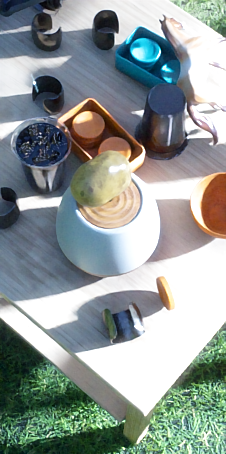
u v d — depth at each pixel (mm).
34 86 1443
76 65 1501
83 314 1285
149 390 1234
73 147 1392
